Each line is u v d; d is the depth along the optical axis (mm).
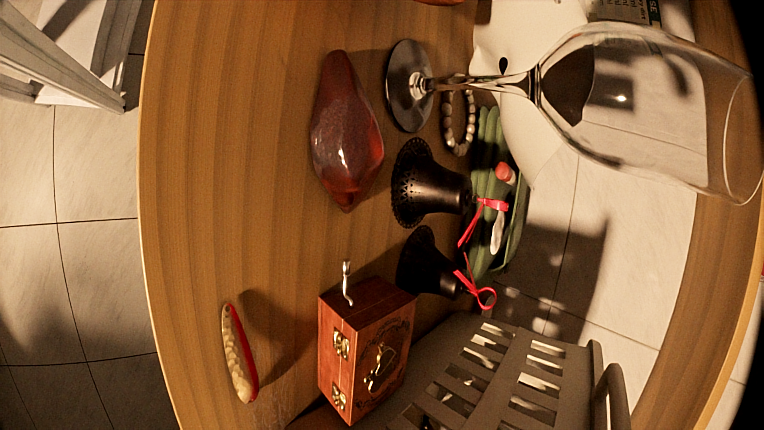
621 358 235
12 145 212
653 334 194
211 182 94
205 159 90
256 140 105
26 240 288
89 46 280
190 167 86
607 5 218
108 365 545
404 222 192
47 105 291
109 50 368
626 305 239
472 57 234
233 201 102
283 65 106
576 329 306
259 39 95
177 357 90
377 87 149
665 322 178
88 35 269
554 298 341
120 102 458
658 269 197
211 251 98
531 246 376
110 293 558
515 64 143
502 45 152
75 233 446
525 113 147
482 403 152
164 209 81
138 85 541
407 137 178
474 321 269
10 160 212
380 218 173
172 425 749
